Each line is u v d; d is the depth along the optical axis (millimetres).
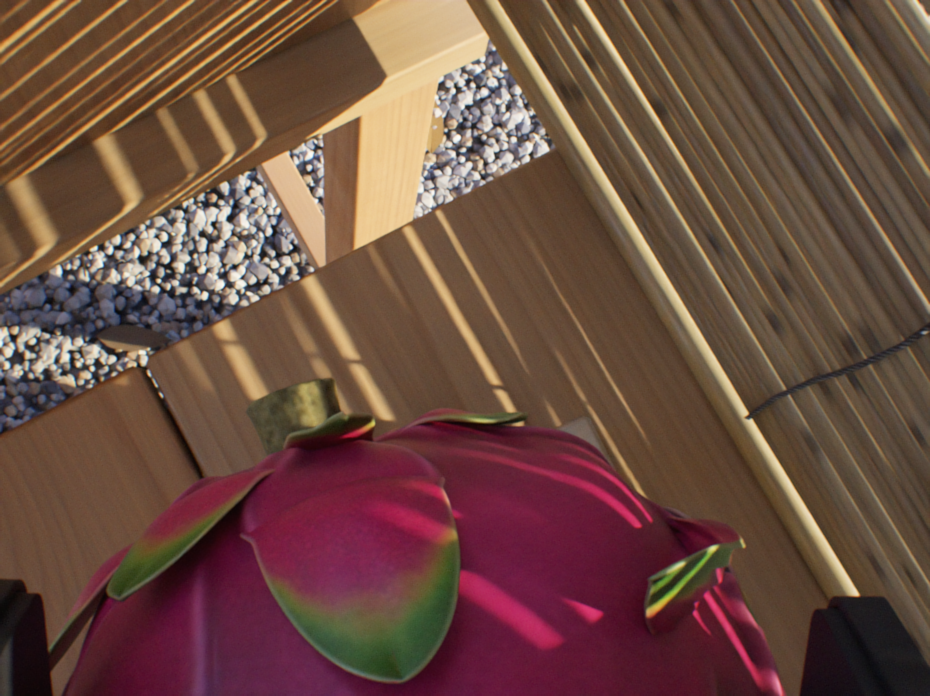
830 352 373
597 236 476
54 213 475
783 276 377
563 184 480
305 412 160
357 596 121
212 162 487
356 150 628
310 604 121
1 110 422
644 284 464
